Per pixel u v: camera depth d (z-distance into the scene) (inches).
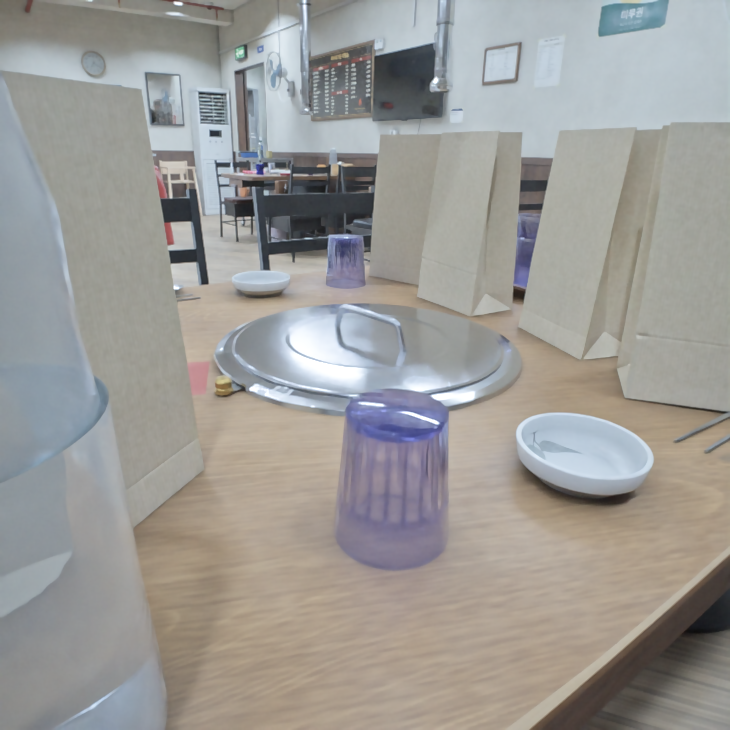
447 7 122.73
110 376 11.28
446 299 30.67
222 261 188.19
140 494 12.43
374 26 189.48
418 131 179.68
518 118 146.86
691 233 17.58
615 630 9.88
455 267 29.70
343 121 217.10
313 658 9.24
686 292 18.01
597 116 127.86
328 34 213.89
